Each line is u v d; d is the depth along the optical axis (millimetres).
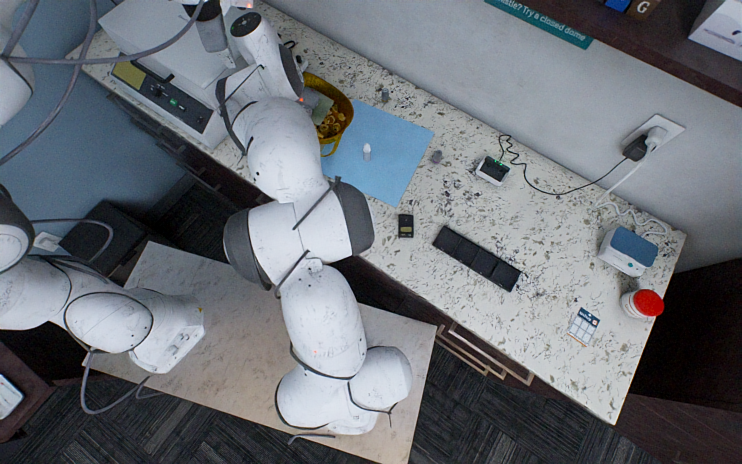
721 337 849
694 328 937
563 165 1049
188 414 1593
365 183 1002
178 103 977
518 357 854
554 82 848
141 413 1589
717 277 969
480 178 1022
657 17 456
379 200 989
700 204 885
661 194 929
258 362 949
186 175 1910
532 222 978
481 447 1578
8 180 1200
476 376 1680
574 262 941
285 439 1569
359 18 1049
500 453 1572
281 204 457
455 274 921
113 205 1620
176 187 1896
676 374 903
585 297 909
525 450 1579
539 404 1645
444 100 1121
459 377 1677
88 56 1138
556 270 932
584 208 997
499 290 910
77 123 1288
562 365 850
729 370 782
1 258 385
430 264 929
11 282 471
